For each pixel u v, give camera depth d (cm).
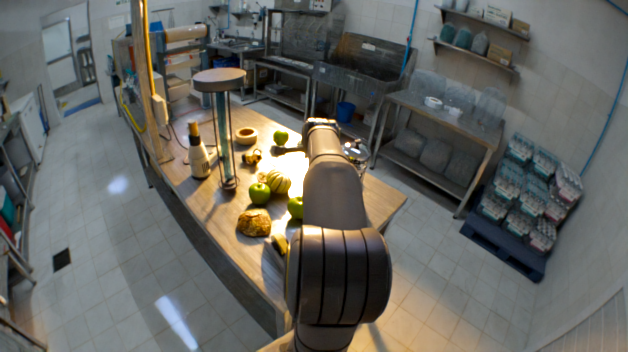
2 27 112.4
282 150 51.8
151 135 95.9
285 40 342.4
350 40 275.5
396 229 195.9
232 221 82.6
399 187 239.4
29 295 93.4
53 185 184.3
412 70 241.5
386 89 219.1
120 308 116.1
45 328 83.2
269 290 64.8
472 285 155.7
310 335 21.5
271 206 90.1
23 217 125.1
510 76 174.3
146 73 80.3
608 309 50.4
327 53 276.9
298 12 281.5
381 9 231.9
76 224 155.6
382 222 89.0
